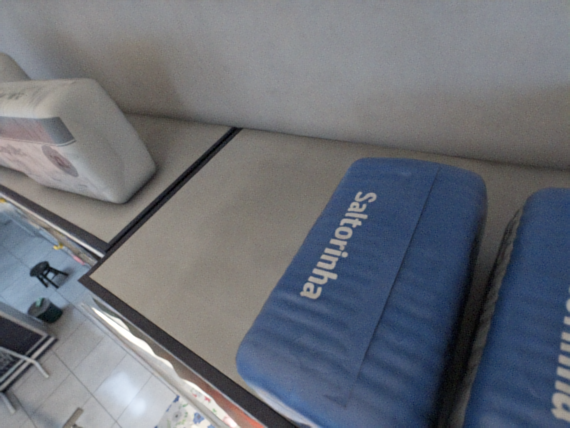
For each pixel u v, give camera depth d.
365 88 0.572
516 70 0.433
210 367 0.417
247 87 0.732
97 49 0.959
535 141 0.483
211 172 0.737
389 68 0.523
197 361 0.427
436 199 0.316
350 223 0.323
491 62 0.441
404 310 0.250
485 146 0.529
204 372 0.414
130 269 0.585
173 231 0.627
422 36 0.463
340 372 0.228
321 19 0.526
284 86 0.671
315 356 0.239
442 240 0.286
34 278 4.191
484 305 0.280
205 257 0.557
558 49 0.397
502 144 0.512
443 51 0.462
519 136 0.490
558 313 0.222
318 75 0.606
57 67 1.195
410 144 0.605
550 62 0.409
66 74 1.197
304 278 0.294
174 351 0.446
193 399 0.840
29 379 3.145
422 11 0.442
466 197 0.314
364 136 0.651
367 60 0.533
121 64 0.947
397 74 0.522
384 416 0.208
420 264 0.273
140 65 0.898
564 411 0.187
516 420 0.191
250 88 0.729
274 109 0.736
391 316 0.248
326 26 0.529
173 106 0.958
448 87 0.494
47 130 0.588
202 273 0.533
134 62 0.903
